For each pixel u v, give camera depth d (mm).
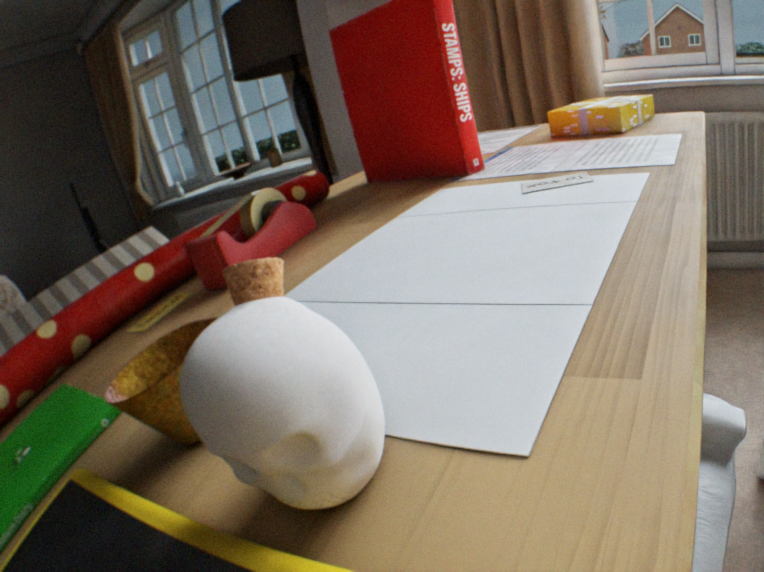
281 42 1025
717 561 582
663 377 184
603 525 124
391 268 315
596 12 1487
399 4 461
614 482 139
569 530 123
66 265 1723
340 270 325
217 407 89
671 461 144
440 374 196
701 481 678
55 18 1052
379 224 428
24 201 1323
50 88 1354
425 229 387
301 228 427
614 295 248
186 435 147
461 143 543
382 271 312
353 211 497
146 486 125
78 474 104
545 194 439
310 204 561
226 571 84
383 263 326
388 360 209
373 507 131
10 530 69
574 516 128
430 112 535
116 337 264
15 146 1175
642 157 545
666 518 124
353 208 512
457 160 560
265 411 97
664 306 233
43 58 1215
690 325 216
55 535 72
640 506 129
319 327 128
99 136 1889
